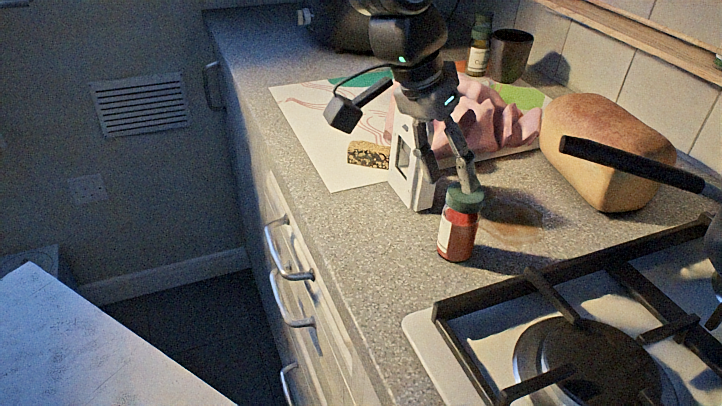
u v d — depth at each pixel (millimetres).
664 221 634
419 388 437
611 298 520
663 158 587
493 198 660
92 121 1288
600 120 625
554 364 426
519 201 656
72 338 673
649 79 788
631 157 458
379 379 451
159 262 1636
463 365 437
